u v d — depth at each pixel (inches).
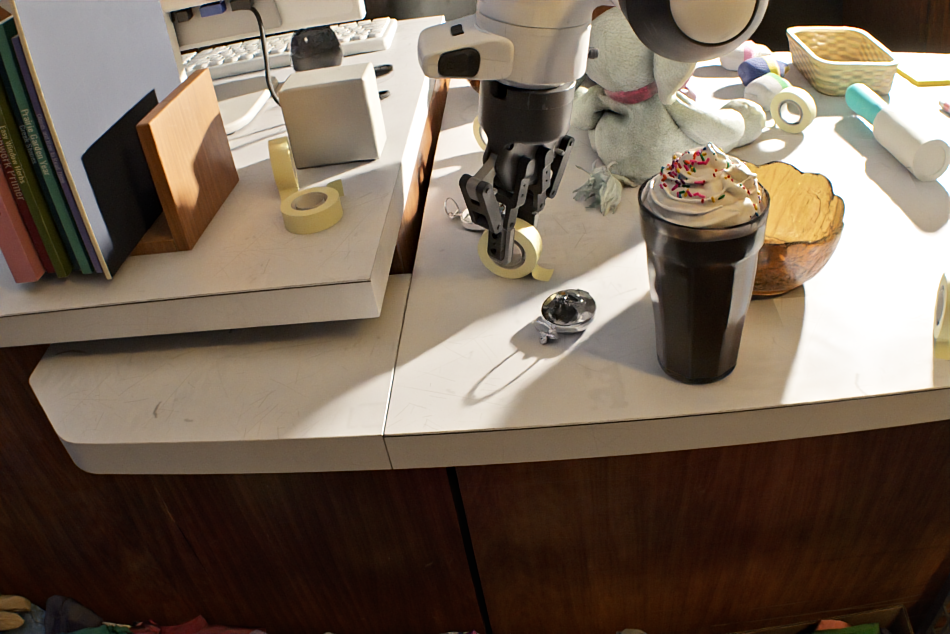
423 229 32.47
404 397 24.43
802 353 23.78
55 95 22.39
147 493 39.06
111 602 46.65
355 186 30.26
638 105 31.11
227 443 23.74
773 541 39.96
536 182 27.16
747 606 43.95
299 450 23.77
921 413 22.31
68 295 26.65
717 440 23.04
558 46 22.10
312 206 28.83
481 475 36.94
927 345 23.20
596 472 36.64
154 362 27.36
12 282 28.18
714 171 19.73
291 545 41.01
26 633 42.30
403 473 37.03
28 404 35.50
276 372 26.11
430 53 22.29
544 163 26.10
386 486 37.65
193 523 40.37
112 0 25.32
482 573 41.85
